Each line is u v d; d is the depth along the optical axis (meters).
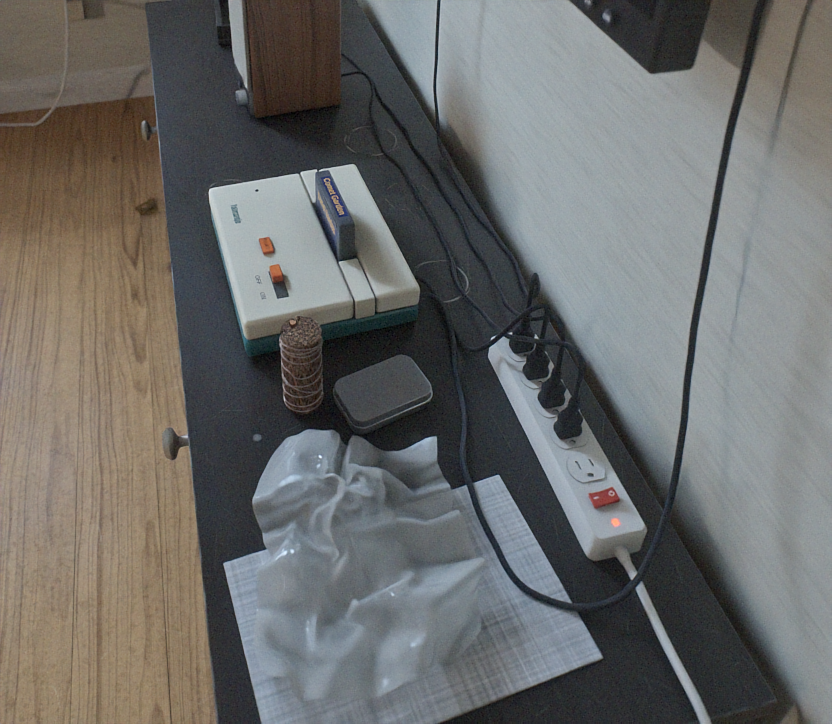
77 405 1.506
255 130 1.286
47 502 1.349
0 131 2.256
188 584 1.236
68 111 2.336
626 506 0.726
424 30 1.381
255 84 1.268
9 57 2.261
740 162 0.644
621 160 0.818
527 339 0.826
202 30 1.571
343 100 1.356
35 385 1.544
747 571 0.705
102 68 2.338
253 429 0.836
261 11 1.203
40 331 1.655
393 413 0.832
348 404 0.833
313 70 1.283
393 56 1.592
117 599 1.219
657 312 0.790
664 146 0.742
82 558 1.271
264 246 0.969
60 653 1.159
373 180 1.176
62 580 1.243
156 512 1.332
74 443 1.440
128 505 1.342
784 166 0.598
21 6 2.189
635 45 0.590
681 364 0.762
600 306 0.901
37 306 1.712
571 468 0.756
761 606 0.692
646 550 0.728
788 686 0.671
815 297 0.585
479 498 0.768
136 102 2.372
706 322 0.715
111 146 2.190
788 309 0.613
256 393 0.873
